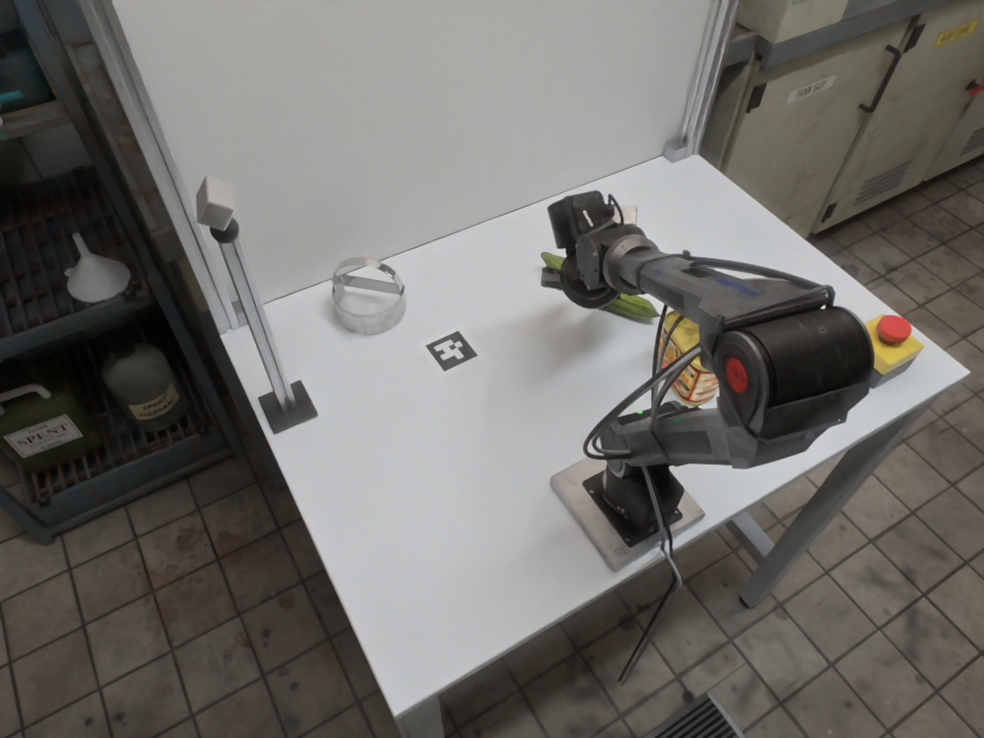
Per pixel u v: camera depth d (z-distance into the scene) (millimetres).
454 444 910
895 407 952
